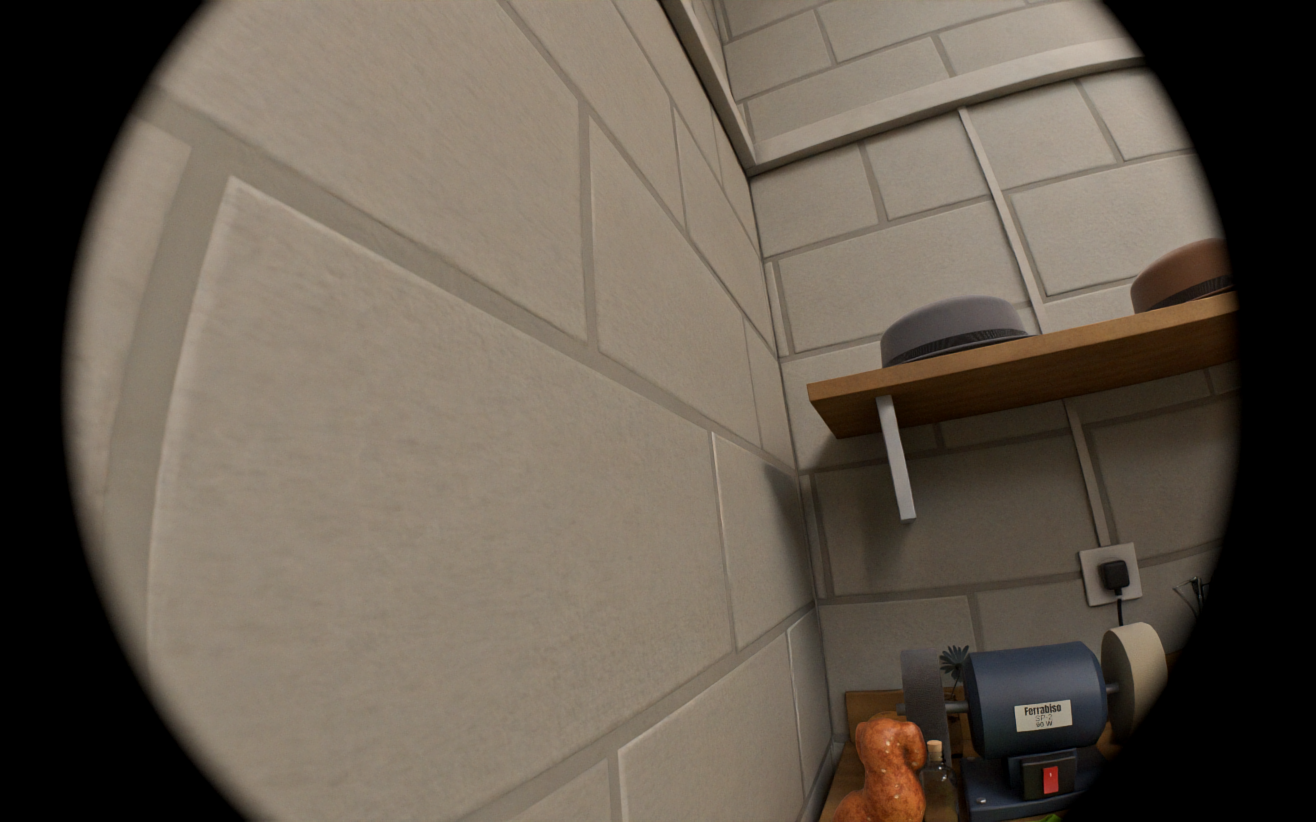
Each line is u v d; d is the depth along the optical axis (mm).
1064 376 648
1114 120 825
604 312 362
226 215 141
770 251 1079
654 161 543
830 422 786
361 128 196
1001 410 811
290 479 147
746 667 483
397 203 208
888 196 995
